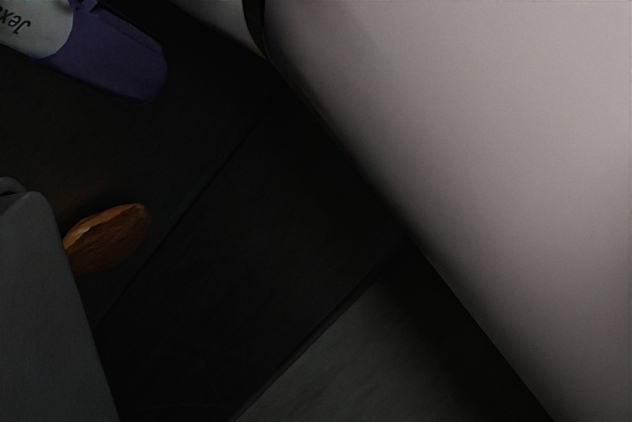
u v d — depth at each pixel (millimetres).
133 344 377
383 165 133
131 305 375
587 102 101
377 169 137
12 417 58
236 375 348
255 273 337
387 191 139
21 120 236
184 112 289
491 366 307
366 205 307
